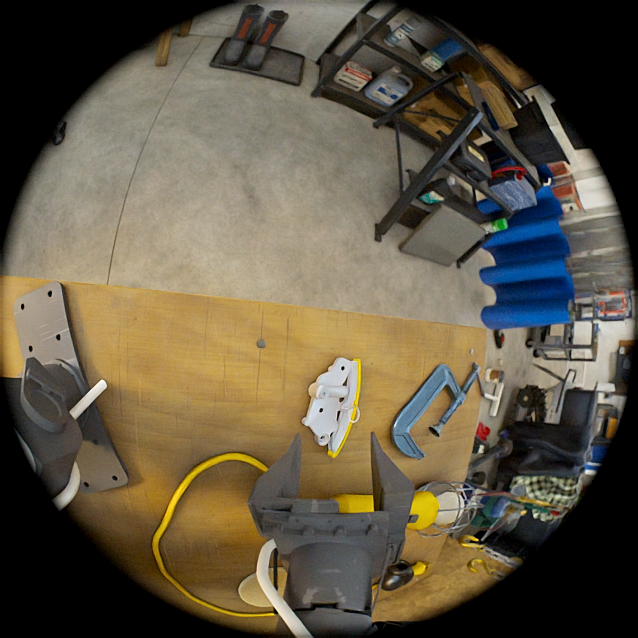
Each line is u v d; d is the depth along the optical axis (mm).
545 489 1360
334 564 125
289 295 1254
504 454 1491
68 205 803
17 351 157
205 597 216
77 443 107
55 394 115
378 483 181
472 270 1873
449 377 386
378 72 1424
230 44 1004
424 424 373
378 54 1244
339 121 1412
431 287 1651
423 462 374
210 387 253
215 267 1116
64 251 810
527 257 1631
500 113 898
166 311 237
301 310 296
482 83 963
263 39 1016
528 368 2375
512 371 2173
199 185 1082
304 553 139
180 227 1050
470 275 1857
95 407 195
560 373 3094
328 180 1361
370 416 330
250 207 1184
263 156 1211
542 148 920
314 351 301
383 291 1481
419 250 1539
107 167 881
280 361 284
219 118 1109
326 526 147
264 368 277
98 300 207
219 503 246
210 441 249
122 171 918
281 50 1239
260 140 1204
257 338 275
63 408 112
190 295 248
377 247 1476
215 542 238
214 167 1109
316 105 1349
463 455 423
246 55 1087
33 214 707
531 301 1564
